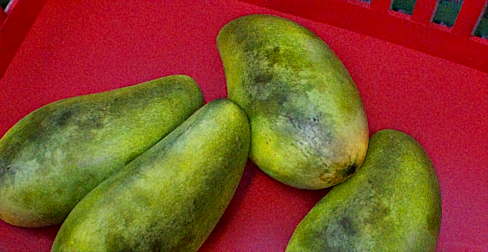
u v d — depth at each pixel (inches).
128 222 13.09
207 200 13.88
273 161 14.27
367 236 13.54
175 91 15.41
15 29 17.15
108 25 17.72
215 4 17.86
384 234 13.58
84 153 14.16
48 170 13.99
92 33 17.65
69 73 17.28
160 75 17.21
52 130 14.18
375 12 16.61
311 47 14.78
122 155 14.50
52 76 17.27
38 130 14.21
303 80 14.13
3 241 15.92
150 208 13.22
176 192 13.40
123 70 17.27
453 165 16.42
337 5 16.84
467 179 16.31
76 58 17.42
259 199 16.18
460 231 15.93
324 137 13.75
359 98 14.65
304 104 13.90
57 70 17.32
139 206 13.13
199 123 13.56
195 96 15.71
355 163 14.20
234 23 16.24
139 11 17.83
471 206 16.11
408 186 14.30
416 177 14.53
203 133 13.51
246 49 15.28
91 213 13.01
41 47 17.56
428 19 16.23
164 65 17.30
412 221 13.90
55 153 14.03
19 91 17.16
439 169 16.39
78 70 17.30
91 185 14.39
